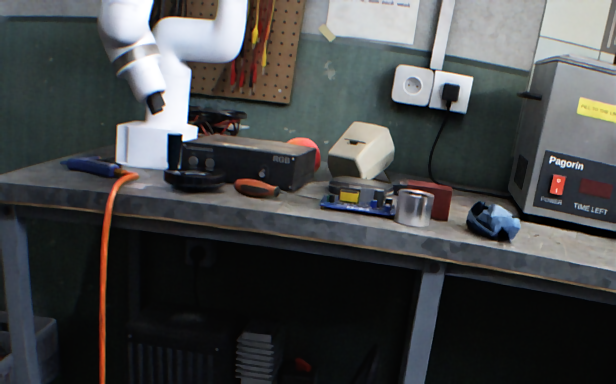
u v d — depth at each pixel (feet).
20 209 2.875
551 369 5.540
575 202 3.712
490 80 4.403
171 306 4.213
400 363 5.362
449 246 3.008
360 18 4.137
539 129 3.576
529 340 5.402
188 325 3.991
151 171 3.361
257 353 4.103
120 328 5.157
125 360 3.962
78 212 2.914
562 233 3.705
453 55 4.309
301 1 4.013
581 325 5.358
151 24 3.854
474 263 3.058
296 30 4.109
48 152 4.399
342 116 4.474
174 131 3.376
